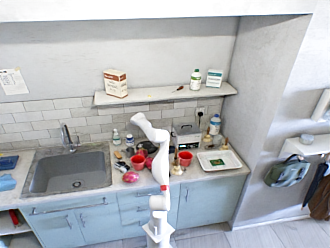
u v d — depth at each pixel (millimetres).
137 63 1732
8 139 1918
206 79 1923
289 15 1223
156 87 1873
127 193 1702
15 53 1539
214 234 2236
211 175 1742
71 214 1732
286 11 1055
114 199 1717
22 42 1507
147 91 1808
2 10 859
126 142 2021
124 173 1760
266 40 1422
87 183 1983
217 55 1811
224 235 2228
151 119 2059
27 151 1980
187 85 1908
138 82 1828
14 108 1763
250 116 1696
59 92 1759
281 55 1316
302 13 1074
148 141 2083
